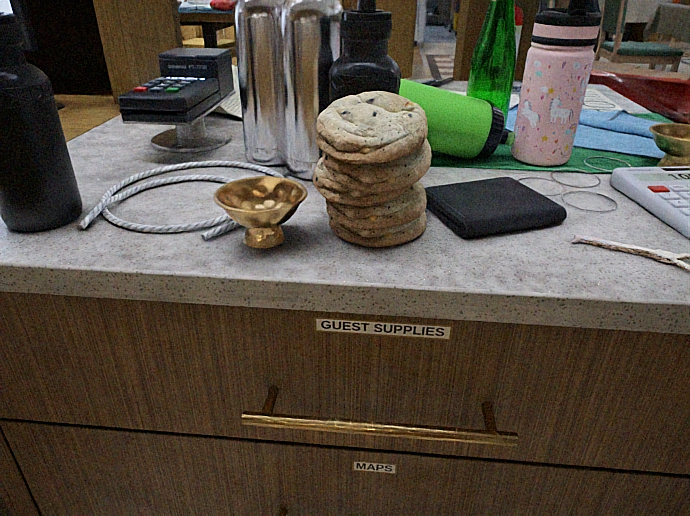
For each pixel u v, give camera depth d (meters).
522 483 0.518
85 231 0.468
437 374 0.458
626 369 0.435
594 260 0.429
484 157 0.638
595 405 0.458
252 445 0.528
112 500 0.600
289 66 0.528
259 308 0.440
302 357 0.463
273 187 0.467
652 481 0.499
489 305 0.393
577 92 0.581
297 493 0.561
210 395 0.498
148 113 0.598
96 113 0.843
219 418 0.513
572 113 0.593
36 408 0.532
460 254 0.436
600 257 0.433
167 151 0.672
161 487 0.578
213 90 0.674
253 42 0.551
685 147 0.586
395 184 0.400
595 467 0.503
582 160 0.649
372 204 0.419
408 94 0.592
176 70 0.691
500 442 0.431
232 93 0.749
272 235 0.442
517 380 0.453
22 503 0.620
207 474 0.559
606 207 0.525
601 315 0.388
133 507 0.603
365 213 0.425
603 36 4.042
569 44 0.555
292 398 0.490
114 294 0.422
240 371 0.479
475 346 0.438
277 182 0.466
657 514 0.522
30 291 0.429
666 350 0.422
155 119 0.598
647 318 0.385
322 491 0.555
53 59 1.087
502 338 0.431
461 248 0.445
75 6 1.031
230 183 0.453
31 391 0.519
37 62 1.094
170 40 1.016
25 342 0.486
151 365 0.485
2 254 0.429
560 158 0.619
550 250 0.443
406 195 0.438
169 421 0.522
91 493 0.597
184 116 0.594
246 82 0.578
